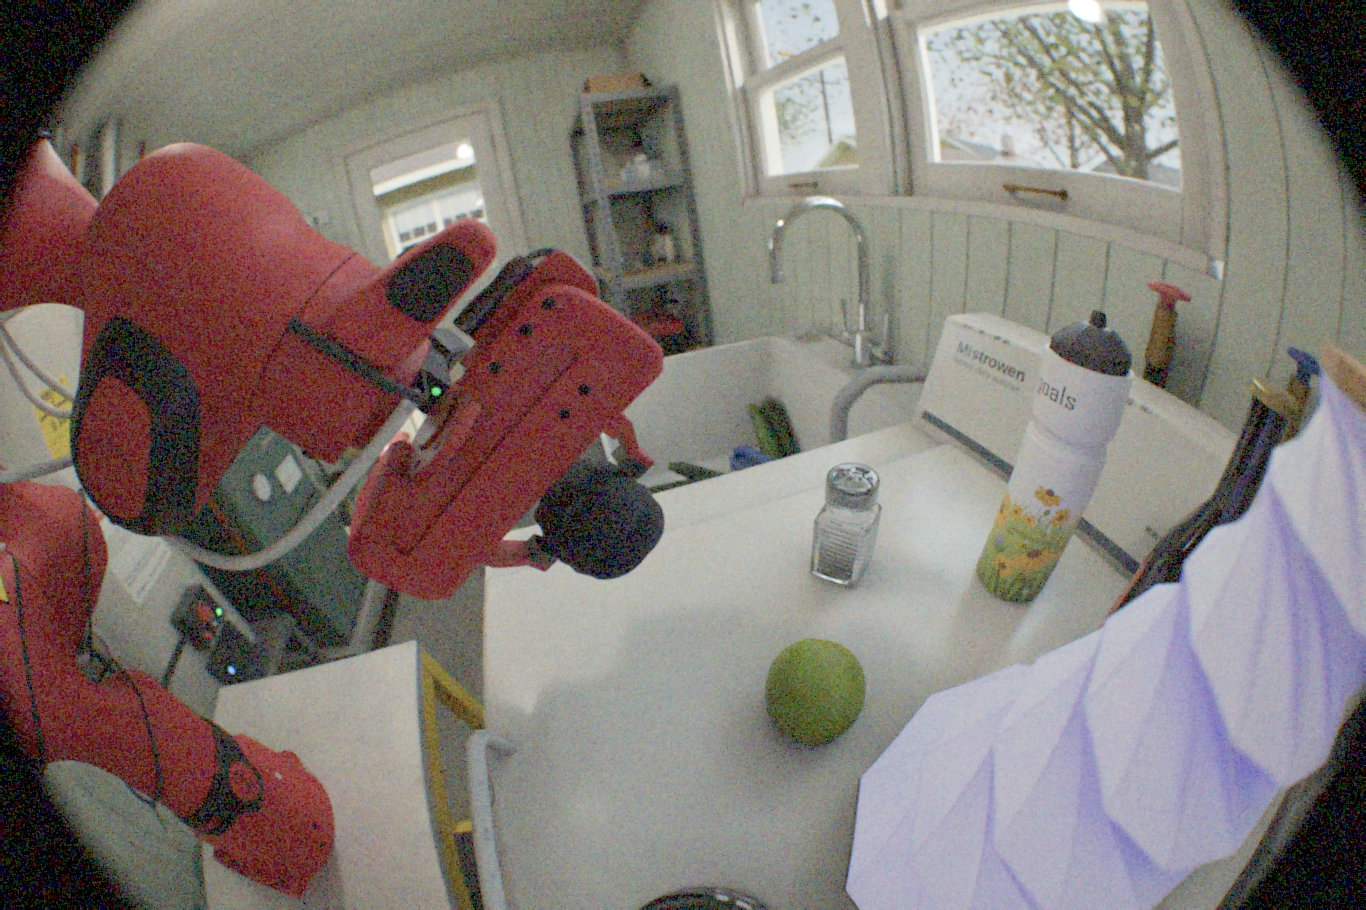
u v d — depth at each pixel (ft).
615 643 0.998
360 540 0.588
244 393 0.371
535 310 0.576
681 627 1.019
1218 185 0.473
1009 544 0.848
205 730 0.526
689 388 3.596
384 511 0.581
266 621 3.120
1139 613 0.265
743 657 0.924
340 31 2.274
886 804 0.482
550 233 7.199
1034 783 0.263
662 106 5.025
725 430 3.872
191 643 1.810
